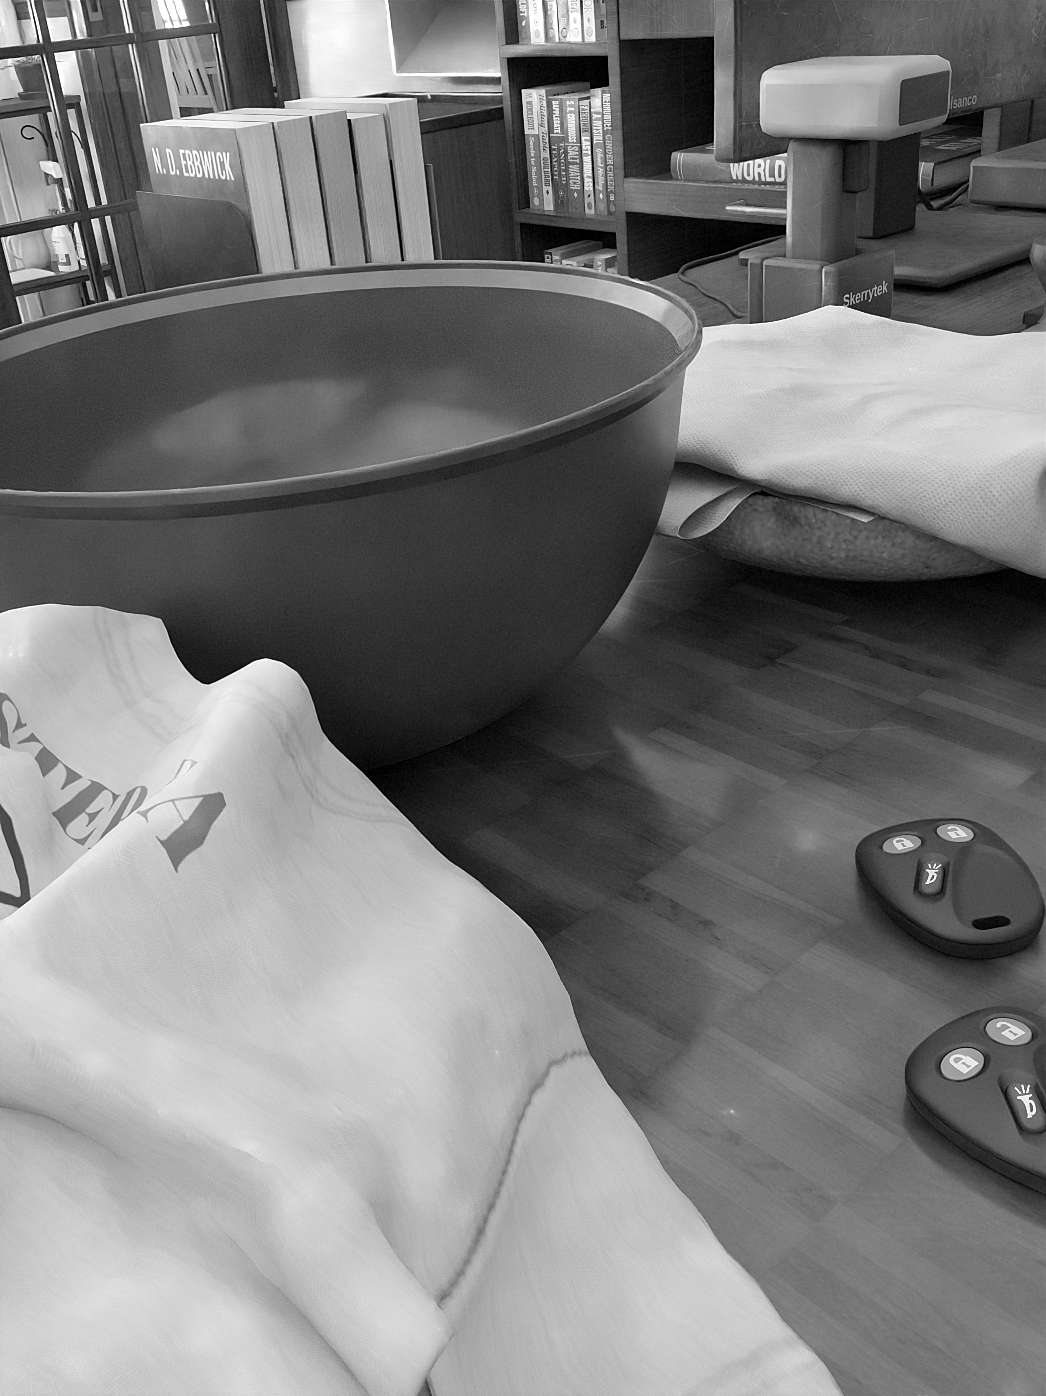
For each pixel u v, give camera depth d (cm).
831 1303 27.9
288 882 28.4
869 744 46.7
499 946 30.3
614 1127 30.1
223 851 27.4
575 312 54.5
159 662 35.4
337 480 34.7
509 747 48.6
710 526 52.9
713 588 58.9
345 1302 20.4
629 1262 28.1
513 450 36.4
